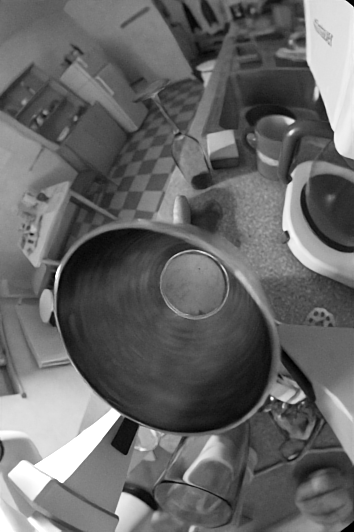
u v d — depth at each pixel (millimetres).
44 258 1244
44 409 592
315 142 158
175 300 133
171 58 1387
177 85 1915
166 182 1524
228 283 106
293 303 173
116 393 63
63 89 1292
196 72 893
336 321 123
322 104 185
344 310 118
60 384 838
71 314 71
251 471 86
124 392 65
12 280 1879
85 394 846
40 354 928
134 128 2047
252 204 237
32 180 1717
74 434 520
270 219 215
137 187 1753
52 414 586
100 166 2040
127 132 2173
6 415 429
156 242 105
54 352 1028
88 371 66
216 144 261
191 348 101
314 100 204
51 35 720
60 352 1062
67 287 64
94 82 1241
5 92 841
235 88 349
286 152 106
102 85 1315
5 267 1761
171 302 135
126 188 1863
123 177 1960
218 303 114
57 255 2375
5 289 1523
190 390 64
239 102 401
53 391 752
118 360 83
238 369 54
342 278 114
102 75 1233
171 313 130
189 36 1384
